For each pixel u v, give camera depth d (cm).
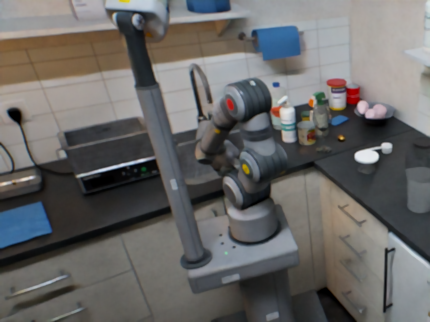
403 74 220.0
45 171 170.5
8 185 161.0
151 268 164.6
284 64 225.5
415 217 159.0
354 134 214.2
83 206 153.1
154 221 157.3
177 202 118.7
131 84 184.1
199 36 193.1
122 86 182.2
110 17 97.4
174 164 113.5
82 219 147.0
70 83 170.2
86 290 152.2
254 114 113.9
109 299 159.1
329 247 212.2
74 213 149.5
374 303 191.9
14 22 147.2
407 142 210.2
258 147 117.6
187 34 189.6
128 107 187.1
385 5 213.9
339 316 229.4
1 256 130.3
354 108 242.0
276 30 204.5
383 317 189.3
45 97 167.1
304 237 209.6
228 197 134.4
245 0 200.0
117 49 175.4
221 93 210.7
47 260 139.7
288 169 183.4
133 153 161.7
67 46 164.6
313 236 213.3
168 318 179.3
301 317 190.5
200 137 144.7
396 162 192.9
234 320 187.1
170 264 169.1
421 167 190.4
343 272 208.4
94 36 169.4
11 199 154.1
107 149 155.4
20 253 132.1
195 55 195.5
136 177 165.9
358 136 212.6
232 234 141.4
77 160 150.8
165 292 173.1
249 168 118.7
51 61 163.5
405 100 225.4
